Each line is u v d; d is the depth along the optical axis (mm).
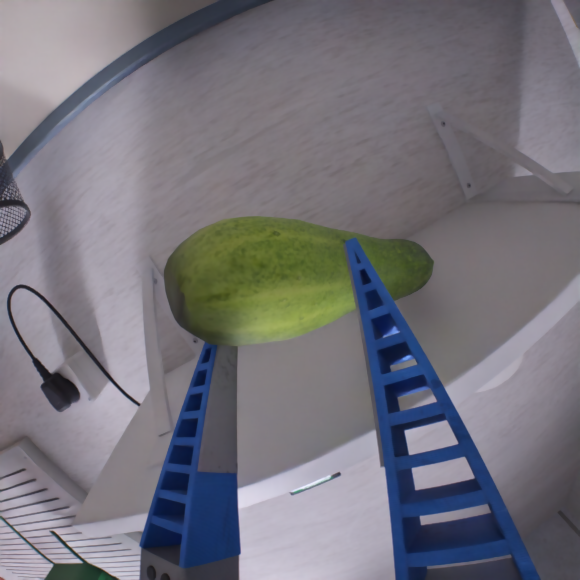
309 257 77
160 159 263
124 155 256
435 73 265
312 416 136
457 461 451
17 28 90
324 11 234
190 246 65
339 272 88
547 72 269
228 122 262
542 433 491
